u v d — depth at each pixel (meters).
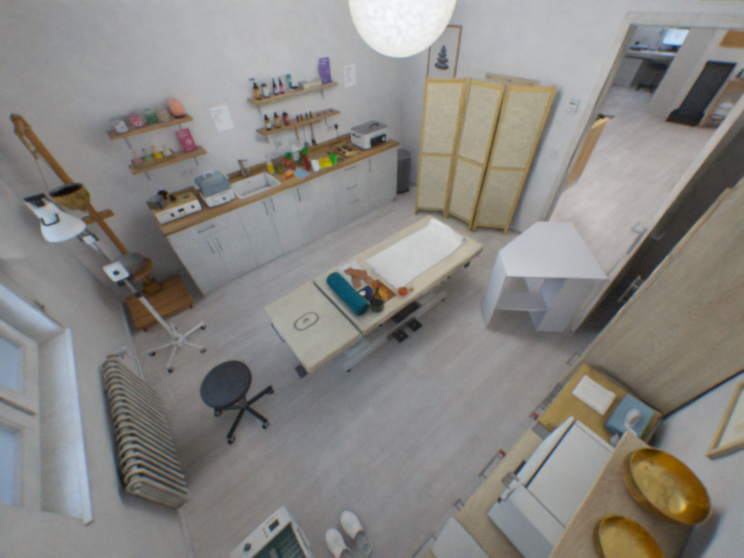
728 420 1.118
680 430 1.413
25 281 1.874
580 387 1.700
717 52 5.562
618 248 3.670
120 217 2.998
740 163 2.251
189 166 3.137
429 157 3.747
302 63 3.295
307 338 2.227
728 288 1.208
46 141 2.426
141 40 2.457
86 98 2.437
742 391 1.186
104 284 3.227
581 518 0.925
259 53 3.001
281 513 1.845
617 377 1.763
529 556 1.177
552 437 1.280
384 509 2.001
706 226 1.172
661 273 1.356
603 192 4.546
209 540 1.934
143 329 3.066
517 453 1.491
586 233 3.895
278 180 3.378
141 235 3.198
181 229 2.822
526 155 3.233
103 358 2.252
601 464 1.143
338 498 2.054
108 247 3.070
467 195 3.802
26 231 2.271
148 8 2.392
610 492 0.966
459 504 2.003
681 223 2.660
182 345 2.889
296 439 2.324
